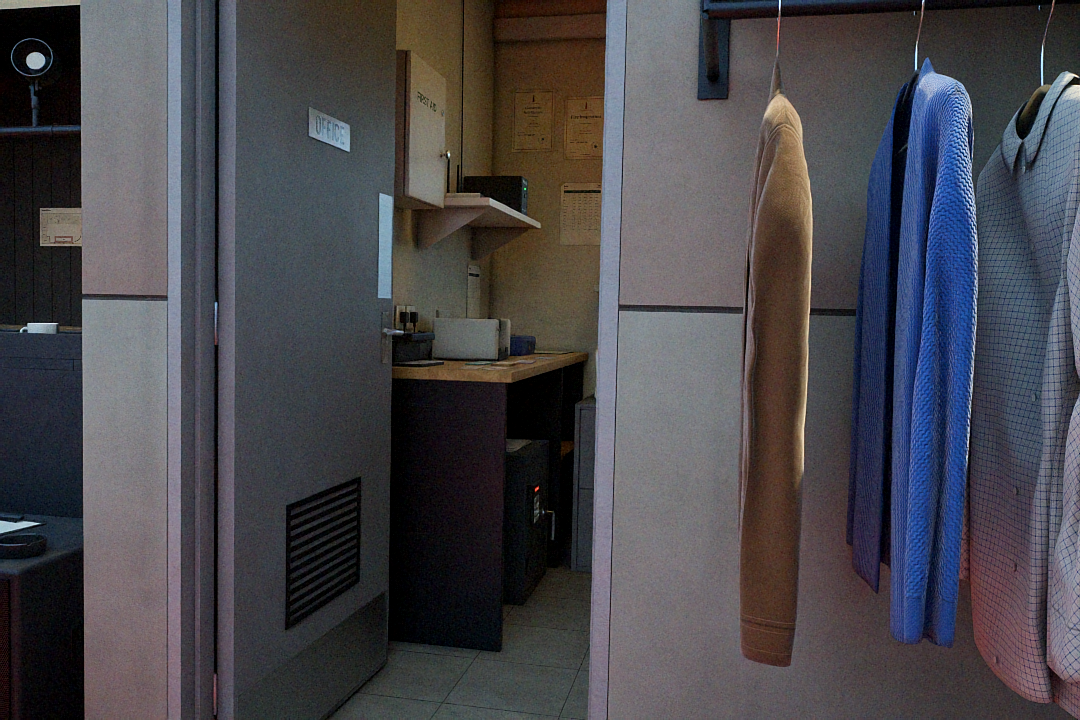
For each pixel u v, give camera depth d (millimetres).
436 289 3625
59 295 4966
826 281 1509
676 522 1582
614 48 1564
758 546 1009
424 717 2393
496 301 4435
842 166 1494
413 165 2882
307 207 2162
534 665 2762
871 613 1520
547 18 4260
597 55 4268
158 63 1753
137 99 1767
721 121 1532
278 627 2100
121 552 1827
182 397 1785
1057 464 998
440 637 2902
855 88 1484
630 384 1588
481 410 2835
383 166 2582
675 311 1565
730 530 1563
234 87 1854
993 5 1130
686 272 1557
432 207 3156
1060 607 972
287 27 2043
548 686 2609
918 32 1150
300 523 2177
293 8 2066
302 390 2170
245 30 1881
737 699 1575
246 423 1937
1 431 2512
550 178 4346
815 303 1514
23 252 5001
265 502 2024
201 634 1857
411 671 2695
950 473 957
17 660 1926
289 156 2072
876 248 1277
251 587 1980
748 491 1004
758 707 1568
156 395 1791
